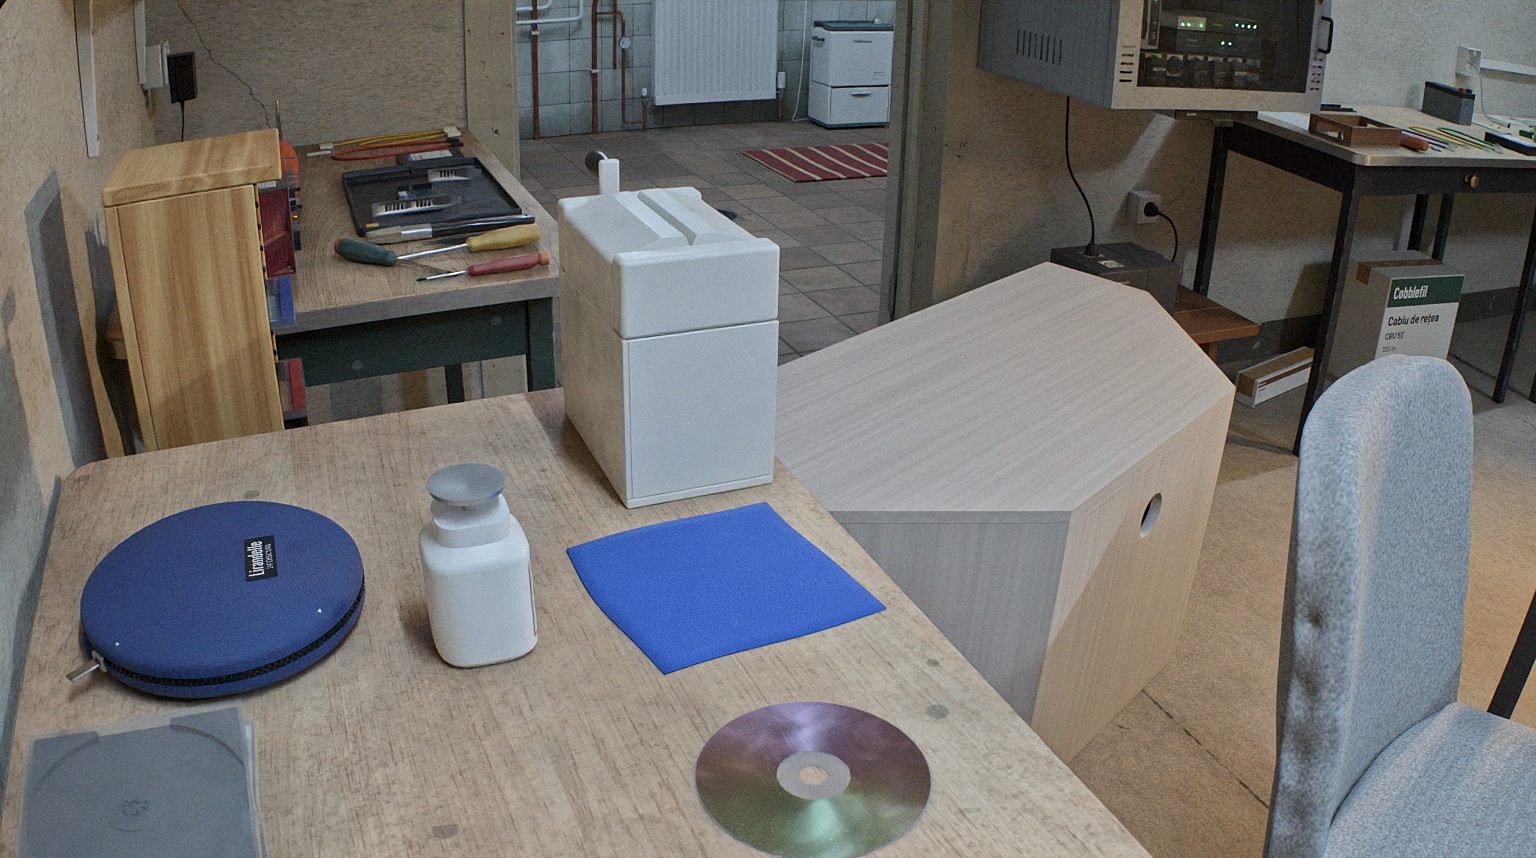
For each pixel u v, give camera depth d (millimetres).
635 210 826
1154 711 1747
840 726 614
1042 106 2480
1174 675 1829
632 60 5348
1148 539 1562
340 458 874
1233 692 1783
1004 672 1420
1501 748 962
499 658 652
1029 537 1334
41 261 864
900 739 605
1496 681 1765
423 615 695
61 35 983
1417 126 2605
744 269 774
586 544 773
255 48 1814
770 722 617
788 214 4193
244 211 891
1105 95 2011
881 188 4583
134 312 885
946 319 1861
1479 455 2579
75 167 1049
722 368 800
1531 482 2450
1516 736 975
